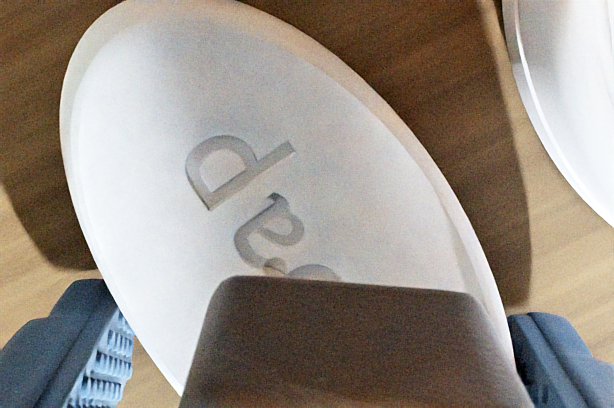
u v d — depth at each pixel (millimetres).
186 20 132
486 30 163
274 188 142
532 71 149
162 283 145
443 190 143
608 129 130
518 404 66
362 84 141
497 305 145
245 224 144
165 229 143
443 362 72
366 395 66
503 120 166
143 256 144
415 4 162
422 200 143
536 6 138
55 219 170
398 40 163
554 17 131
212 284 145
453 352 74
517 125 166
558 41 131
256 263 146
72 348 134
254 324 77
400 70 164
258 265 146
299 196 142
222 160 140
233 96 137
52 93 166
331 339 75
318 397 65
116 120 136
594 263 170
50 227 170
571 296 171
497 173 167
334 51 164
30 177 168
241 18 134
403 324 79
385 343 75
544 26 135
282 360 70
